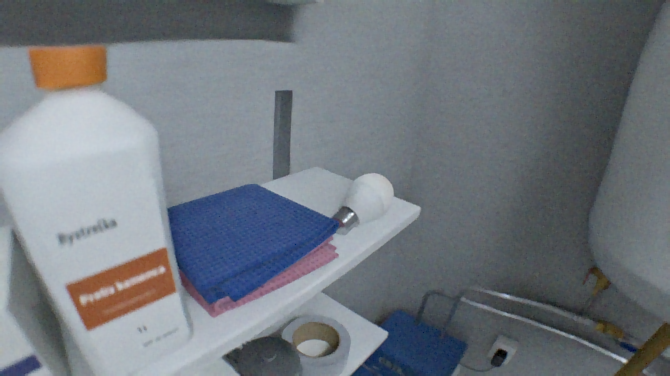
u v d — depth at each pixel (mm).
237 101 423
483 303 912
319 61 523
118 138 134
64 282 121
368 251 365
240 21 382
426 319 1073
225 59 386
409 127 876
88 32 240
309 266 303
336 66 561
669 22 317
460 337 993
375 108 707
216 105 399
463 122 837
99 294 139
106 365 148
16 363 111
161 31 305
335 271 317
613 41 524
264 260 267
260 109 460
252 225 319
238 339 228
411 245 1045
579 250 683
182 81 349
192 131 383
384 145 792
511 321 855
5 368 109
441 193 932
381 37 641
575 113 630
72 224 121
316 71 526
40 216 107
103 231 136
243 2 374
